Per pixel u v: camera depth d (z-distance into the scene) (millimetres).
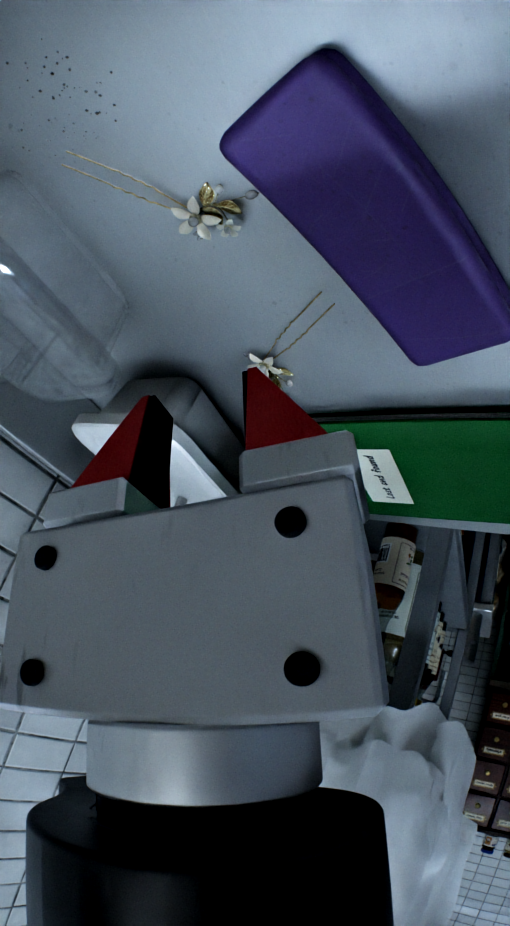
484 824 1467
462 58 109
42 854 55
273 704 68
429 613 503
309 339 283
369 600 73
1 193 239
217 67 143
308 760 78
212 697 72
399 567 620
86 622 87
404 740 397
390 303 193
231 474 416
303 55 129
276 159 148
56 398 439
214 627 78
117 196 223
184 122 172
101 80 157
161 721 73
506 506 342
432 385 277
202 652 77
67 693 80
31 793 439
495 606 1993
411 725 406
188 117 169
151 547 91
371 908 54
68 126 185
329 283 236
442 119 135
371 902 54
